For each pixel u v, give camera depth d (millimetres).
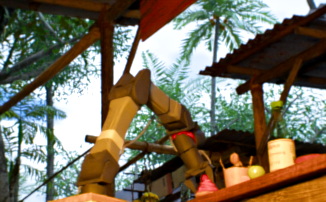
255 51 3985
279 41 3948
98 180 1535
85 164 1586
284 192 1396
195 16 31133
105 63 3624
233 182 1657
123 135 1674
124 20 4043
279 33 3788
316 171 1300
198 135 2002
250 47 4007
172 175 6200
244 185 1473
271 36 3893
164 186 6231
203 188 1707
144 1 3377
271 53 4116
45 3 3769
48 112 18874
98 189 1533
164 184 6245
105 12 3722
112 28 3713
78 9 3884
